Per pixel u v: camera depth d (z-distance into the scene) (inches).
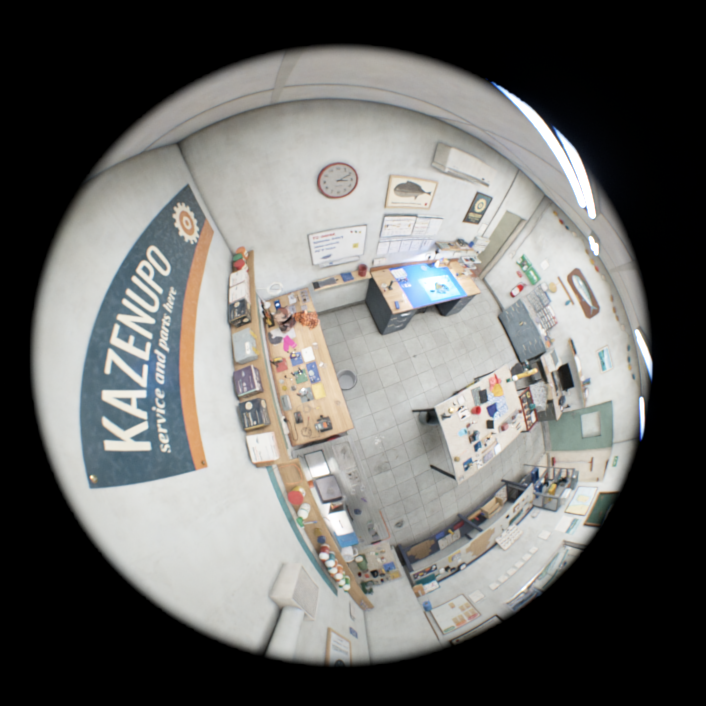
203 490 15.30
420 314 118.10
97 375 5.53
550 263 54.68
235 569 9.13
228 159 21.17
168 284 19.42
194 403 21.77
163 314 18.07
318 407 67.71
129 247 9.11
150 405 12.72
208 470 18.56
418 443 90.63
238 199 35.09
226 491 19.71
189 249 25.49
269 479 35.28
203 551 7.76
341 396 69.63
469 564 32.00
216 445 23.35
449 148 23.04
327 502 51.74
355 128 21.95
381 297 90.53
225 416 29.68
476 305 122.67
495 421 63.52
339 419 66.71
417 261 91.08
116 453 5.34
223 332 38.84
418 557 56.47
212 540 10.44
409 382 102.65
